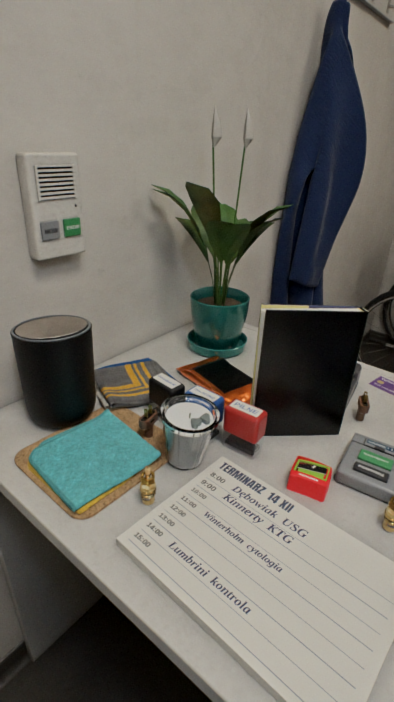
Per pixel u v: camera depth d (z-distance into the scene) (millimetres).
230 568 476
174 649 410
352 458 634
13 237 678
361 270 2250
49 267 749
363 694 371
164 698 981
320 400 687
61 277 776
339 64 1151
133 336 985
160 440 689
